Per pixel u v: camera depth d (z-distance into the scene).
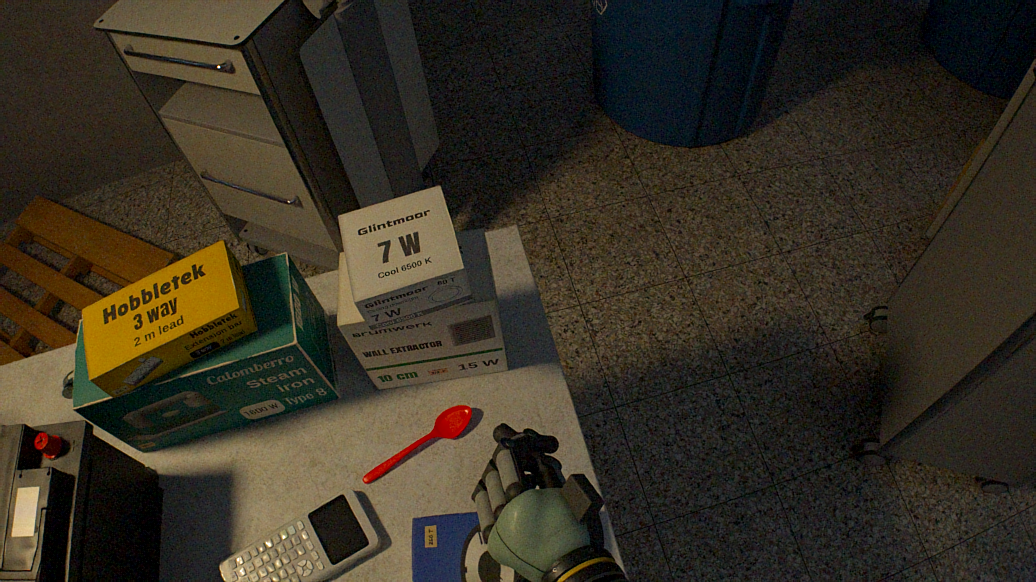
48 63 1.626
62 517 0.547
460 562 0.642
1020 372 0.942
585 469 0.724
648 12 1.584
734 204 1.859
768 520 1.396
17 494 0.537
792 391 1.553
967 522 1.340
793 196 1.865
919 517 1.361
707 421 1.530
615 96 1.937
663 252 1.785
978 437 1.164
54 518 0.537
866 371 1.564
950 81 2.124
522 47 2.283
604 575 0.428
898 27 2.297
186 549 0.692
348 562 0.670
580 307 1.711
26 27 1.503
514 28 2.348
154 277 0.653
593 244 1.812
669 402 1.561
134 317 0.628
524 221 1.867
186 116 1.323
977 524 1.334
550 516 0.460
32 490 0.539
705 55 1.628
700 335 1.649
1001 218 0.995
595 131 2.038
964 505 1.362
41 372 0.827
